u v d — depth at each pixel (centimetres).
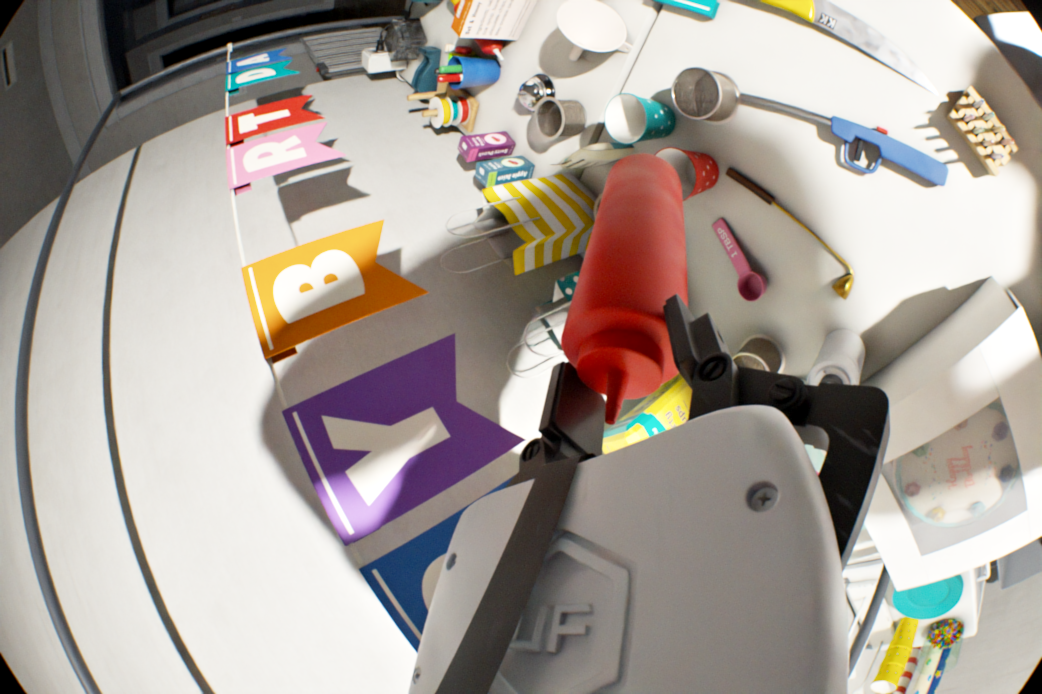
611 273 14.6
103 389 34.1
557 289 52.1
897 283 27.5
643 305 13.2
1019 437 9.7
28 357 13.7
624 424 45.8
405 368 26.9
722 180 42.5
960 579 21.2
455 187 77.6
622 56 44.0
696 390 9.1
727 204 43.6
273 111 39.6
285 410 22.3
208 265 51.5
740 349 48.1
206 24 205.9
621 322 13.6
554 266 72.7
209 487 36.1
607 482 7.2
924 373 21.8
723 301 50.6
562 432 13.1
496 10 47.8
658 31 37.3
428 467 23.7
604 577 5.6
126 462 31.6
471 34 51.3
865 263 30.5
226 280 51.4
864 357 34.2
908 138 19.5
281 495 39.5
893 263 27.2
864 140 23.8
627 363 13.7
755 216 40.9
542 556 6.5
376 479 22.2
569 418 13.7
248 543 34.7
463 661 5.2
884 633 36.3
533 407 56.2
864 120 23.2
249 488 38.3
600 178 59.8
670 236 16.4
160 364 40.7
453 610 7.4
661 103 42.4
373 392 25.2
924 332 25.8
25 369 12.9
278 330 25.0
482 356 58.3
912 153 19.1
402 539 41.7
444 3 66.5
